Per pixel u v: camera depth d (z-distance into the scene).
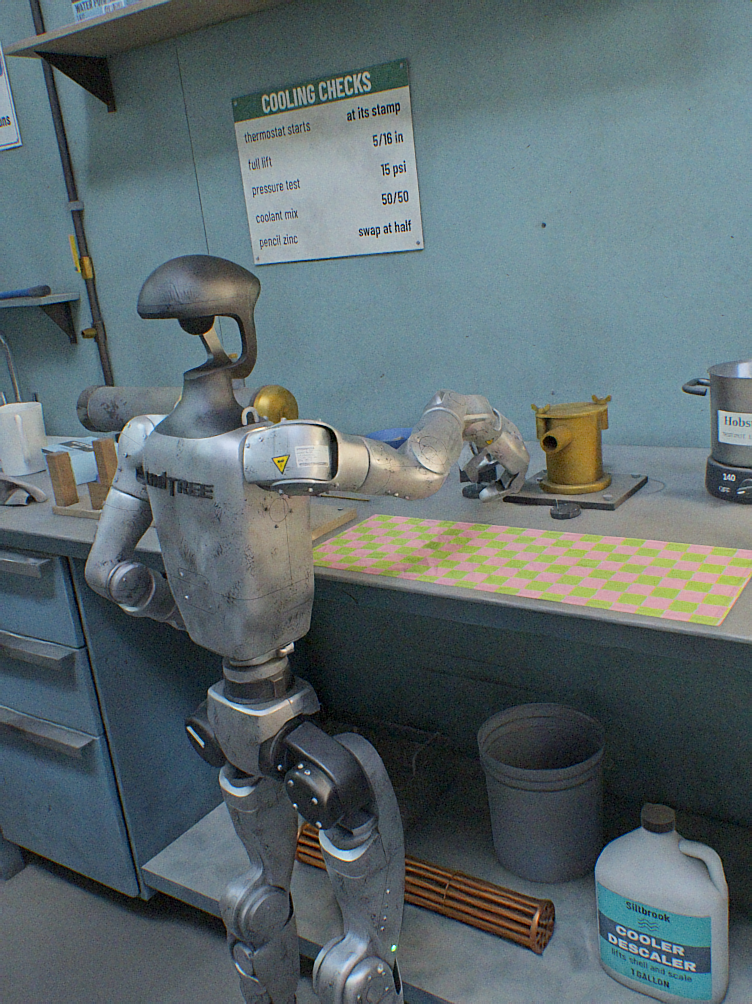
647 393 1.650
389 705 2.236
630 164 1.549
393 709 2.233
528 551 1.221
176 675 1.867
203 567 1.117
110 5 1.842
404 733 2.236
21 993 1.785
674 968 1.353
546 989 1.432
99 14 1.864
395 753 2.115
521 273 1.715
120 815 1.792
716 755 1.787
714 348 1.562
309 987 1.720
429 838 1.811
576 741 1.764
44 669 1.766
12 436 1.976
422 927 1.586
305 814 1.175
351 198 1.865
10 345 2.559
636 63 1.497
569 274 1.664
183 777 1.905
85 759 1.781
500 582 1.130
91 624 1.682
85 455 1.863
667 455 1.598
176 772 1.887
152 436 1.133
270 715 1.169
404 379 1.930
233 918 1.387
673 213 1.534
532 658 1.960
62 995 1.769
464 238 1.758
